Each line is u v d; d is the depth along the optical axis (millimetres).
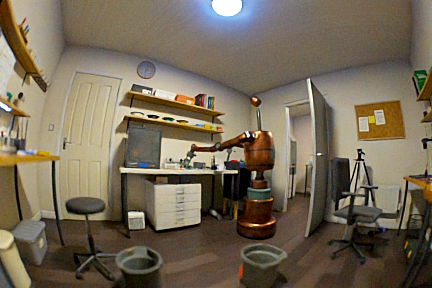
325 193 2044
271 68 2325
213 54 2068
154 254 877
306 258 1139
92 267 733
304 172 4484
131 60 1918
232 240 1633
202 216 2424
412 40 567
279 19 1280
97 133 1671
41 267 387
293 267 1035
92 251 772
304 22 1234
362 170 1682
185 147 2503
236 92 3270
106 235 1299
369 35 1005
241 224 1762
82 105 1517
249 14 1275
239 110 3303
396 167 1253
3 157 188
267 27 1440
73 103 1426
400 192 1152
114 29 1301
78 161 1497
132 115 1838
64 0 515
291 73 2383
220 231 1879
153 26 1412
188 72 2551
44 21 450
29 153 478
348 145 1886
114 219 1740
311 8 1007
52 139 1241
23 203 658
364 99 1664
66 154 1380
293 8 1078
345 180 1316
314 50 1671
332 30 1209
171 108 2361
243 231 1715
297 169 4685
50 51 856
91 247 775
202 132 2713
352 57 1538
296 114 4570
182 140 2473
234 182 2446
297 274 928
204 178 2709
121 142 1881
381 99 1437
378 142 1505
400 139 1218
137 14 1166
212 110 2550
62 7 586
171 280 874
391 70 1219
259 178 1880
